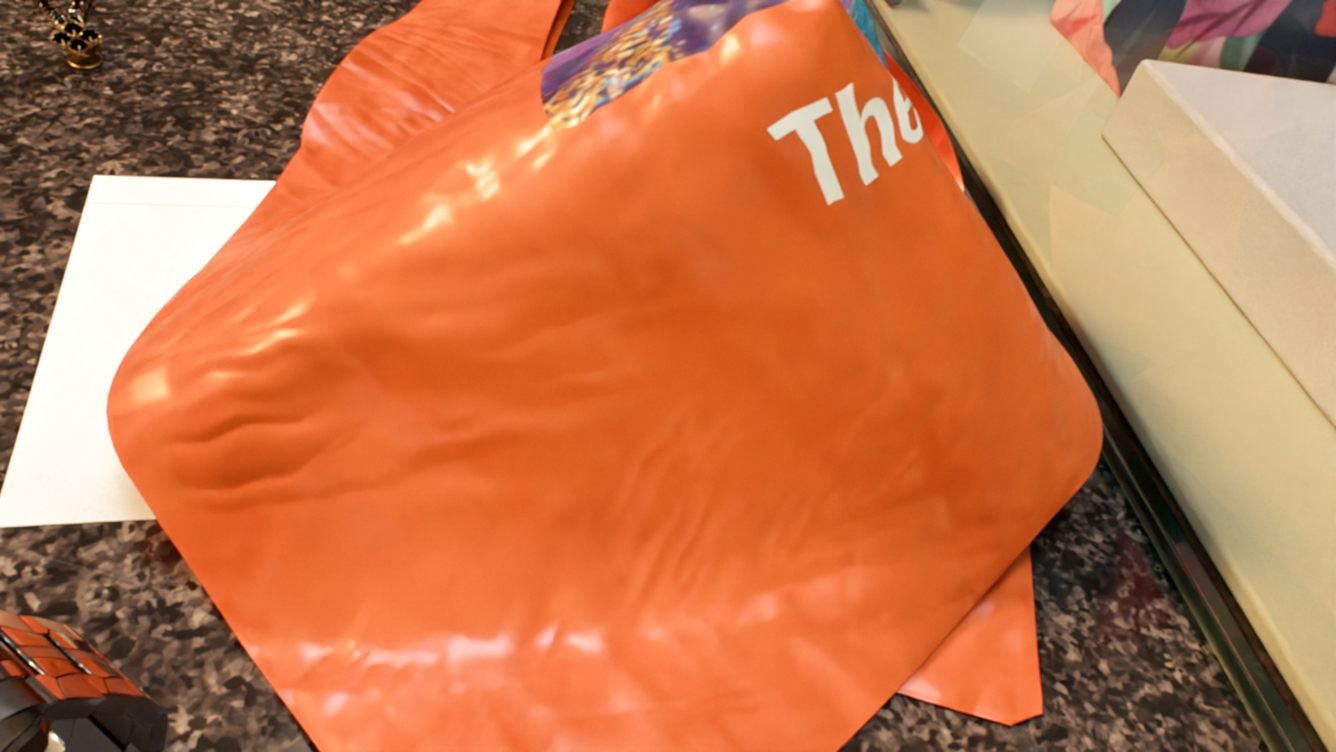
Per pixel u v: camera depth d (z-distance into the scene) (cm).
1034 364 23.3
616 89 18.5
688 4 18.8
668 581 21.7
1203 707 23.1
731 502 21.7
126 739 16.7
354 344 19.4
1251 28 41.2
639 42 18.9
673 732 19.7
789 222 19.1
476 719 19.1
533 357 19.6
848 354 20.7
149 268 26.9
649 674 20.6
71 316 25.1
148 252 27.3
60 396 23.3
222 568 20.0
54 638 15.3
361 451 20.1
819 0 17.7
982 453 23.1
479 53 37.0
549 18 40.3
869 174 19.2
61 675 14.3
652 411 20.6
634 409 20.5
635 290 19.2
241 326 19.8
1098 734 22.0
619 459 20.9
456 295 19.1
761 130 18.2
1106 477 28.1
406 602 20.3
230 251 25.7
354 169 31.5
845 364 20.8
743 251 19.1
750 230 19.0
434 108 34.3
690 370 20.1
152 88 33.0
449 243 18.9
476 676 19.9
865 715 21.1
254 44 36.2
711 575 22.0
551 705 19.6
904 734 21.1
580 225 18.7
